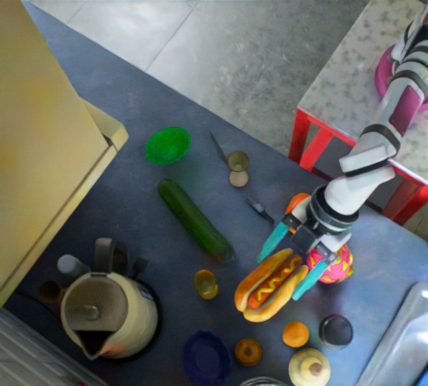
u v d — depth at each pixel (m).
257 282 0.898
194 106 1.420
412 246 1.308
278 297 0.901
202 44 2.490
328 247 0.857
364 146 0.787
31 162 0.644
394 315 1.268
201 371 1.244
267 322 1.273
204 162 1.379
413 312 1.271
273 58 2.460
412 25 1.277
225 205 1.349
